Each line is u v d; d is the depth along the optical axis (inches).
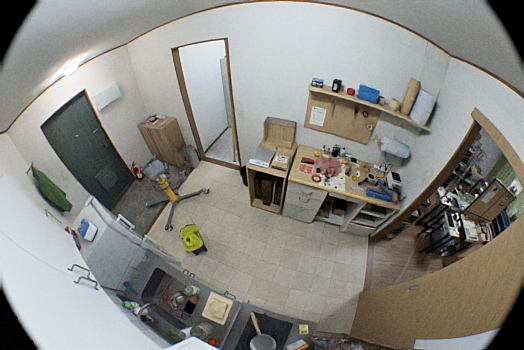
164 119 92.58
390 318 27.69
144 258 40.44
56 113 32.81
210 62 90.88
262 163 66.32
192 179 104.26
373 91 41.04
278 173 64.17
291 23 39.26
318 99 56.74
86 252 22.32
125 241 34.99
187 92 80.49
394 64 34.96
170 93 79.31
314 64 48.15
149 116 98.88
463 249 43.32
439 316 11.04
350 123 58.30
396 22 23.59
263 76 58.39
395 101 39.64
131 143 92.64
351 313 49.51
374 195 54.22
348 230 75.09
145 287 34.21
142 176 104.46
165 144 94.62
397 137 53.13
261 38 46.59
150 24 37.87
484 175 68.70
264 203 88.37
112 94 62.93
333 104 55.74
